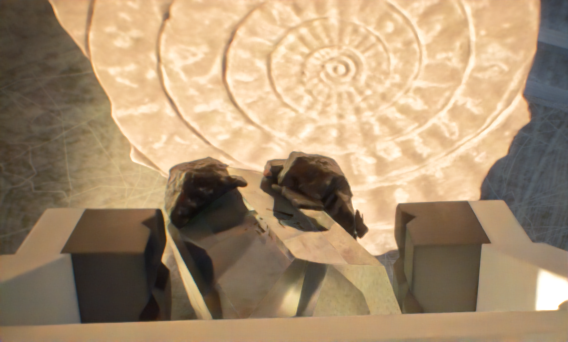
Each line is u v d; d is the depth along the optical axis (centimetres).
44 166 19.0
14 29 16.2
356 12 15.8
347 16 15.9
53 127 18.2
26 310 9.0
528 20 16.1
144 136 18.0
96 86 17.5
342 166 19.1
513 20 16.1
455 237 10.1
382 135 18.4
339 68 16.9
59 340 6.1
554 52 18.3
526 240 10.0
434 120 18.1
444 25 16.1
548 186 21.6
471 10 15.9
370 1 15.7
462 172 19.4
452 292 10.2
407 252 10.4
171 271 22.4
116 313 9.9
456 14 16.0
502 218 10.6
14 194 19.6
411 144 18.6
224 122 17.9
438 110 17.9
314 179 11.7
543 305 9.2
